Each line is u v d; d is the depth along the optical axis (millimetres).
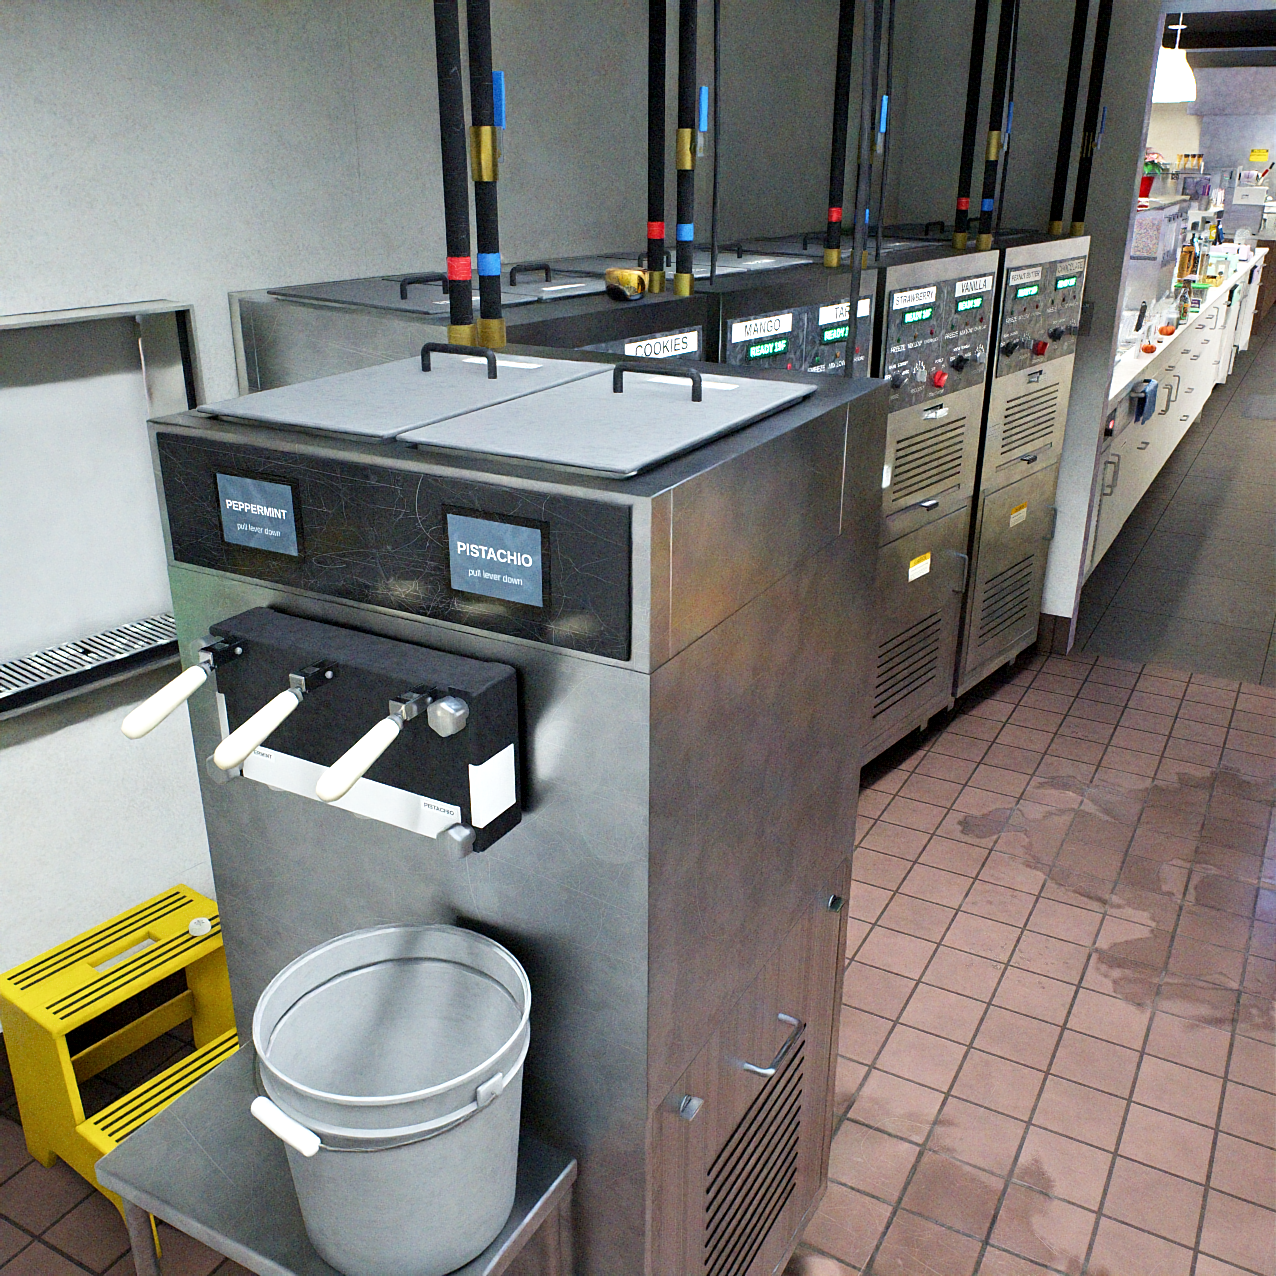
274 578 1305
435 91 2664
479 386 1443
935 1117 2405
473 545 1154
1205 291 7098
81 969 2184
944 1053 2572
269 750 1294
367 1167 1138
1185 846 3324
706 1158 1505
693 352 2389
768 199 3701
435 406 1336
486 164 1691
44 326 2235
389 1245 1186
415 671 1170
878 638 3336
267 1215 1293
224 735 1323
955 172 4176
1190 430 8017
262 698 1273
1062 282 3716
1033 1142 2346
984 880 3170
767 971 1577
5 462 2246
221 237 2360
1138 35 3788
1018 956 2877
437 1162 1152
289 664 1235
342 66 2474
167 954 2224
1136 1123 2392
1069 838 3360
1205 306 7061
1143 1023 2661
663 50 2255
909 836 3368
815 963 1762
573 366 1568
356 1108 1104
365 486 1199
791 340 2647
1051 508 4073
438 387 1436
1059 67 3921
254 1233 1271
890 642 3401
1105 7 3563
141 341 2384
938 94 4122
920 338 3102
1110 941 2931
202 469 1304
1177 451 7483
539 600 1137
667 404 1349
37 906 2400
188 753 2584
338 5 2434
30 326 2036
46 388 2268
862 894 3110
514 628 1166
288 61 2380
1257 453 7441
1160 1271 2080
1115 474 4837
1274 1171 2282
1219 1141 2349
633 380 1480
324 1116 1118
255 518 1286
